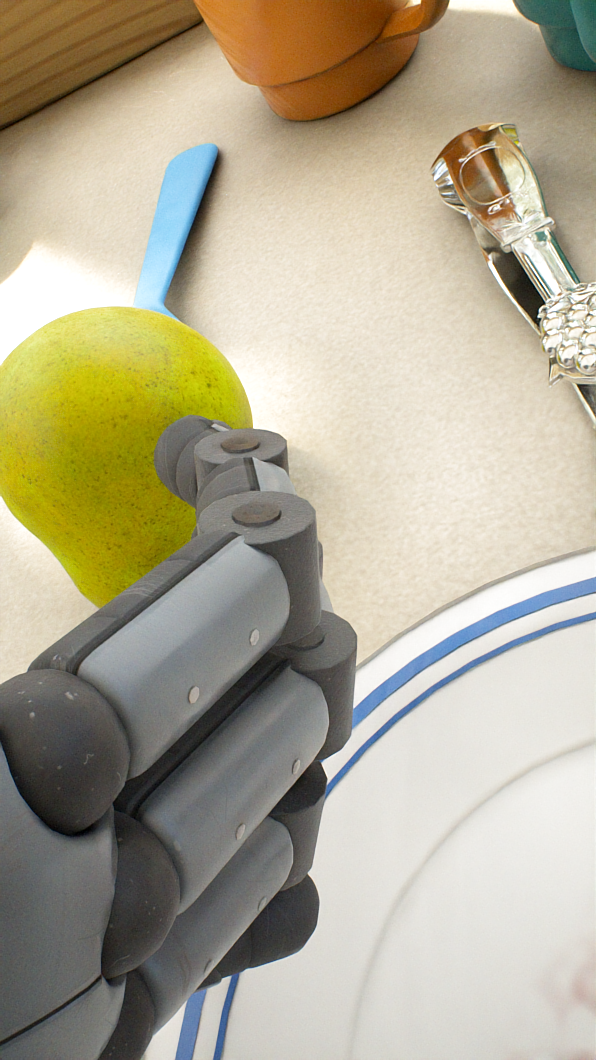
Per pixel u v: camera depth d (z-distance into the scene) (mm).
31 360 260
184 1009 205
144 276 377
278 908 180
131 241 417
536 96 355
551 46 353
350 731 170
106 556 268
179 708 126
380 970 204
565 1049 183
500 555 254
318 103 399
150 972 142
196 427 184
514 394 282
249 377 335
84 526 263
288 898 182
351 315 331
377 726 223
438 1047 192
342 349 323
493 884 204
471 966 197
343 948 207
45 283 427
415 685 224
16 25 497
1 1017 113
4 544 340
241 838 143
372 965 204
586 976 188
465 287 315
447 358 301
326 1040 199
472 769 216
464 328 305
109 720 116
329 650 162
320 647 162
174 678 125
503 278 306
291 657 160
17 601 321
